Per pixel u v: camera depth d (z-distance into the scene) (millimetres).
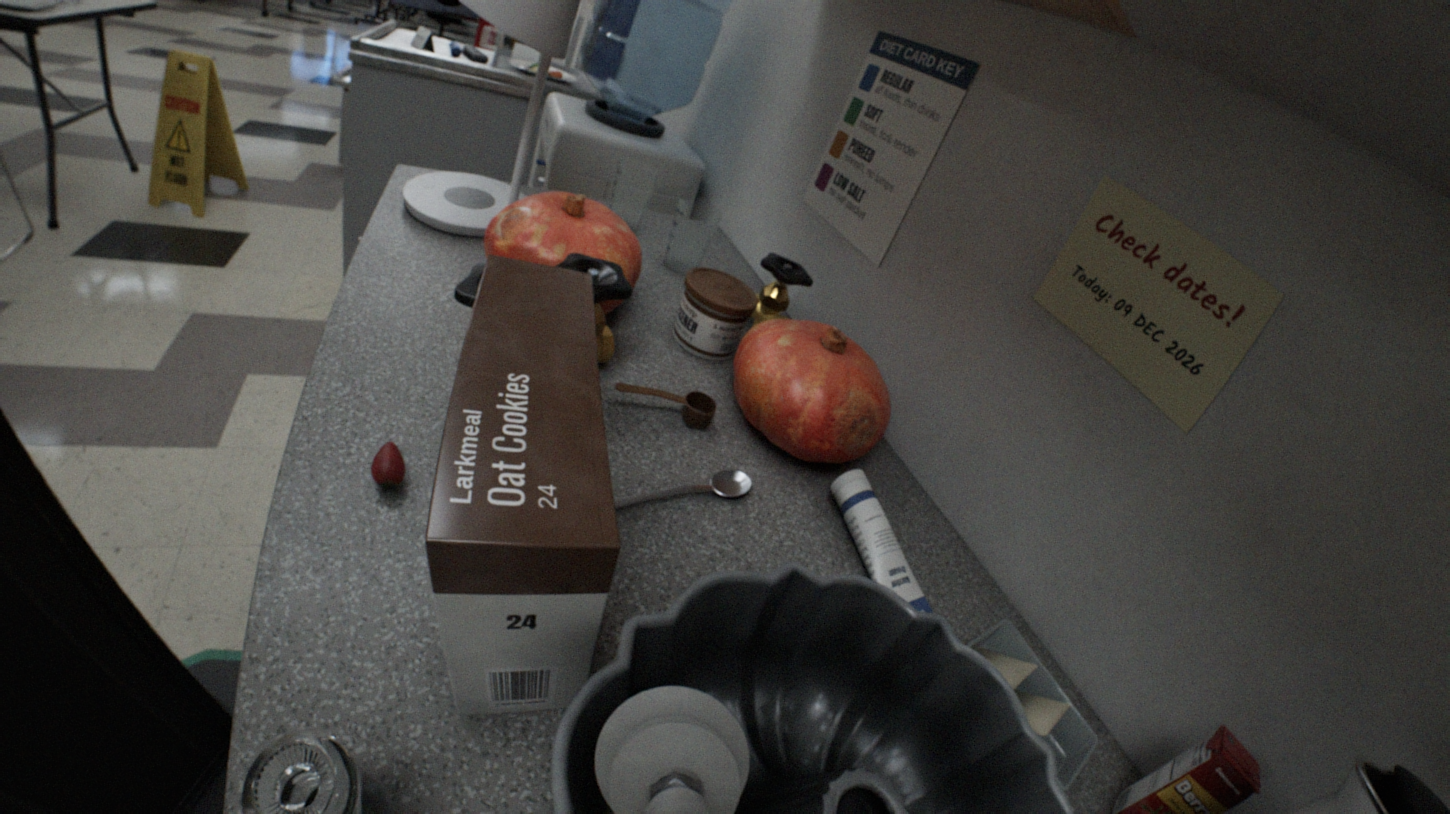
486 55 1125
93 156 1026
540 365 217
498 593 155
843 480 458
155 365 800
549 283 273
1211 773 248
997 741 245
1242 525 323
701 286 555
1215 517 341
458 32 6543
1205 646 334
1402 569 223
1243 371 330
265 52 2666
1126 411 410
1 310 539
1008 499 501
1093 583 422
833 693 296
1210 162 346
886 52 648
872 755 277
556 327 245
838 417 463
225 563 669
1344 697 240
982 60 530
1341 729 236
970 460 540
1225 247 341
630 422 437
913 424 605
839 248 718
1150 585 379
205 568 632
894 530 491
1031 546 476
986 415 527
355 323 343
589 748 178
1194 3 263
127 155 1070
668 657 221
